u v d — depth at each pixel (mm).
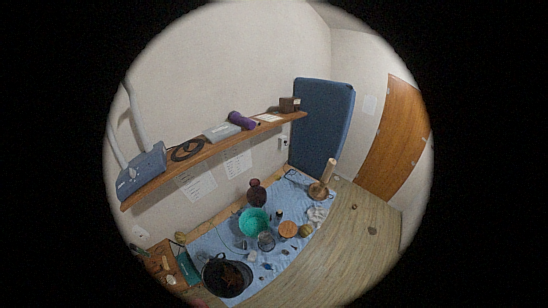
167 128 316
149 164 200
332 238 1040
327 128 742
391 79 532
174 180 415
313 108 753
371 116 1077
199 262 388
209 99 405
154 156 218
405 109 551
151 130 260
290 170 1063
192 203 542
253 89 544
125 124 145
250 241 561
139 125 173
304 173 1041
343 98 547
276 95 689
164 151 281
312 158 974
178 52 186
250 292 281
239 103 529
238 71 428
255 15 245
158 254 277
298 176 1012
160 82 206
